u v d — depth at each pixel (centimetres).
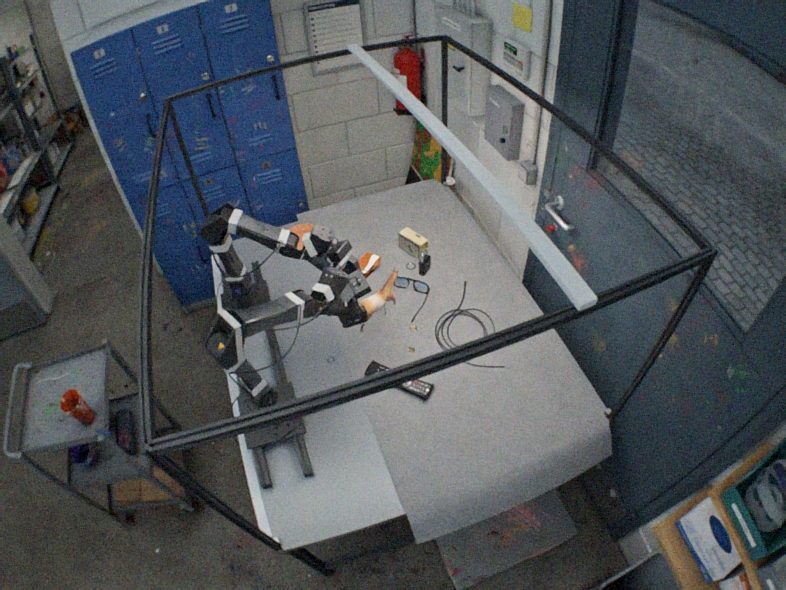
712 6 64.4
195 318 268.9
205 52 166.2
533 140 158.4
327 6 207.4
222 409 226.8
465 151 97.5
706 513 91.8
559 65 128.1
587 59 114.1
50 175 381.6
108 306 280.4
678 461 118.9
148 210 94.9
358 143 277.1
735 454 92.6
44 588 149.8
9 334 264.5
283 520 118.0
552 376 143.7
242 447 134.1
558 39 124.5
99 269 306.7
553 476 126.3
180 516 186.9
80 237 337.0
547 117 148.6
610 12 96.2
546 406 136.8
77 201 377.5
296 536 114.7
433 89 239.0
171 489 164.4
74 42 168.3
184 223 223.3
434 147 258.9
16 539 165.8
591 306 69.5
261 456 128.6
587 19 106.1
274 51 177.0
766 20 52.7
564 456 126.6
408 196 209.5
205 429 59.4
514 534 176.0
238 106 190.1
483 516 122.3
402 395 143.5
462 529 179.9
